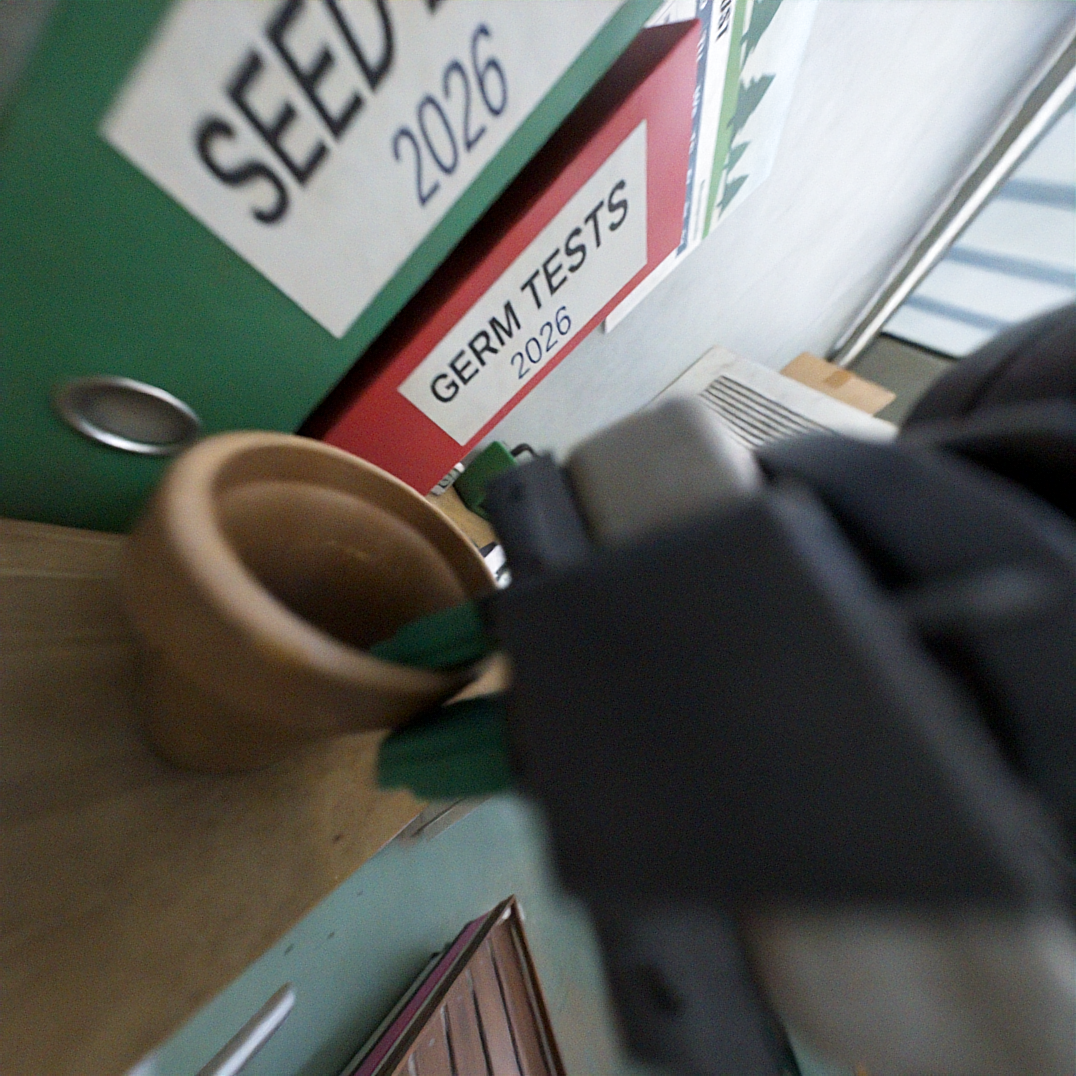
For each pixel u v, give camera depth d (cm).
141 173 6.6
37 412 8.2
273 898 8.4
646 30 11.1
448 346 13.1
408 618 14.4
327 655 5.2
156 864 7.4
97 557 10.4
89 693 8.3
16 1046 5.2
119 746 8.1
